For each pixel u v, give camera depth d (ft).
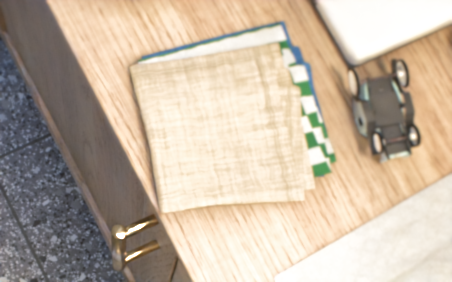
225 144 2.784
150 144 2.764
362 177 2.814
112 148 3.675
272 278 2.771
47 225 5.742
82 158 4.881
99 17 2.892
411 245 2.775
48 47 4.072
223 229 2.793
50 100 5.033
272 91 2.809
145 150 2.830
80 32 2.886
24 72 5.450
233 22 2.887
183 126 2.776
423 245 2.774
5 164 5.800
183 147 2.767
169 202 2.747
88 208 5.756
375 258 2.770
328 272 2.765
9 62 5.895
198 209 2.803
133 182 3.572
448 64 2.864
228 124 2.795
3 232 5.738
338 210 2.799
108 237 5.306
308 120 2.811
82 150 4.705
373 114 2.714
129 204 3.979
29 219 5.749
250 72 2.823
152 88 2.797
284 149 2.782
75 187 5.776
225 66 2.833
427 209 2.791
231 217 2.799
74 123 4.486
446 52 2.869
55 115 5.155
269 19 2.888
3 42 5.915
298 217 2.797
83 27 2.888
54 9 2.898
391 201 2.802
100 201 5.038
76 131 4.564
